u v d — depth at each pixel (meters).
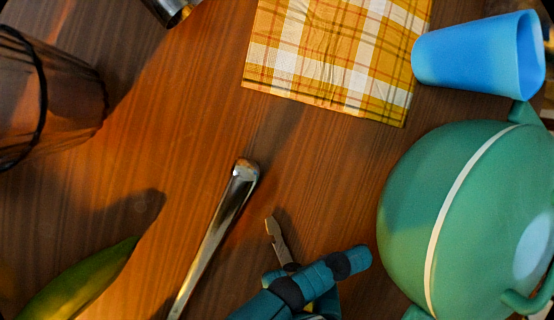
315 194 0.251
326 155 0.247
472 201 0.168
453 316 0.186
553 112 1.498
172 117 0.205
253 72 0.212
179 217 0.221
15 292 0.193
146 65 0.193
